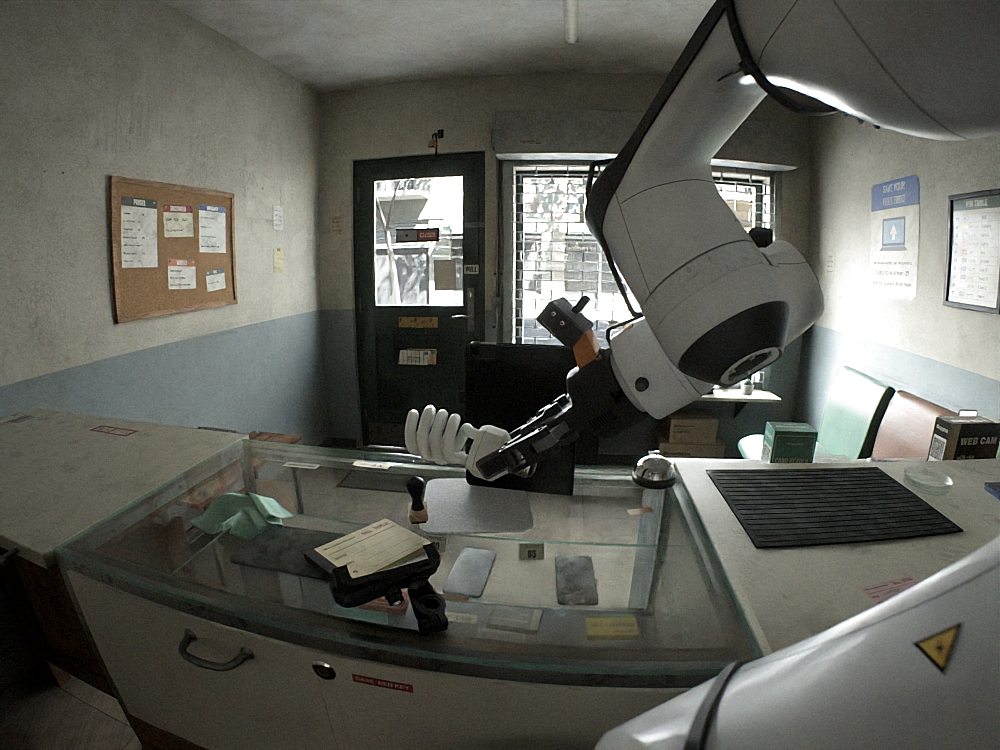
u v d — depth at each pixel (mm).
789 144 2529
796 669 107
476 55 2635
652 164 298
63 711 1065
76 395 1483
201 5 1709
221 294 2341
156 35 1612
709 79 222
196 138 2016
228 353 2443
